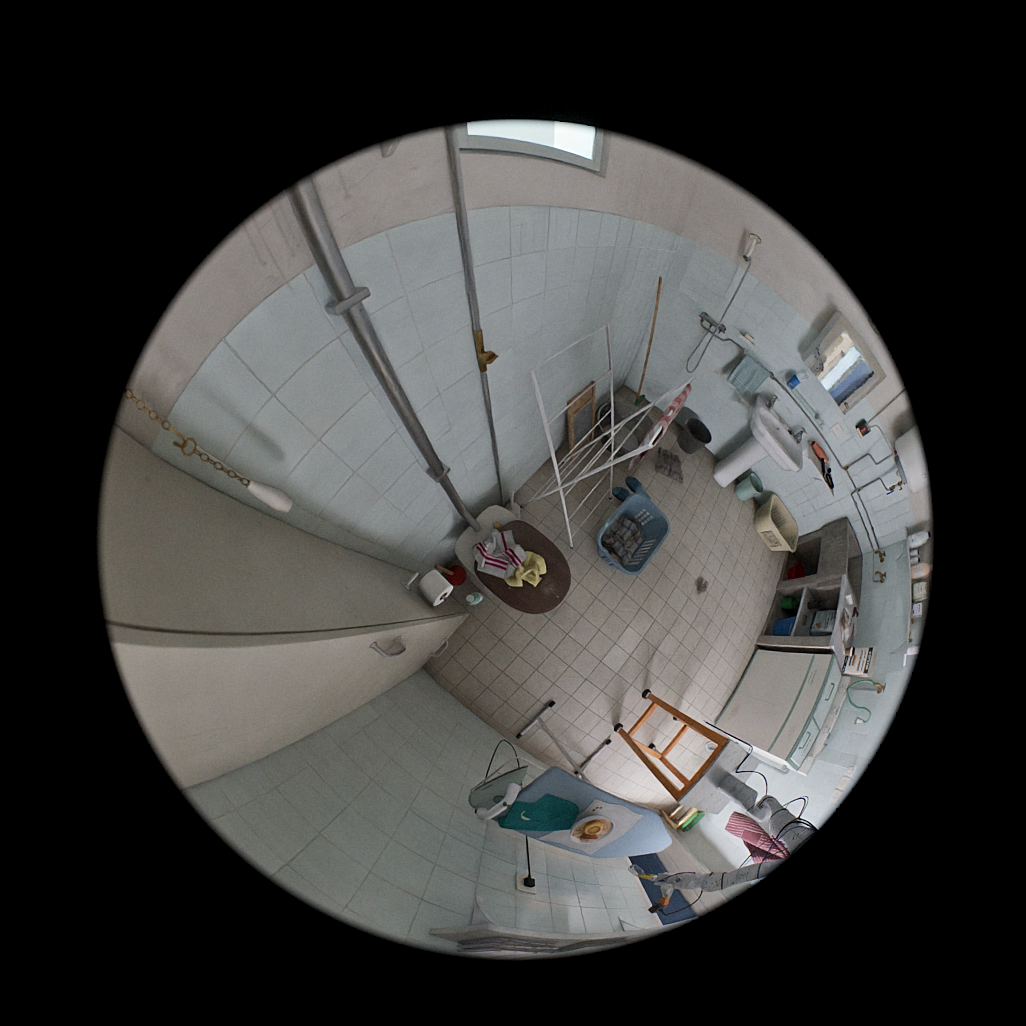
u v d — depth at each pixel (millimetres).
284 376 236
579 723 1352
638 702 1372
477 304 404
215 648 104
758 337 741
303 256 100
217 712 104
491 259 329
